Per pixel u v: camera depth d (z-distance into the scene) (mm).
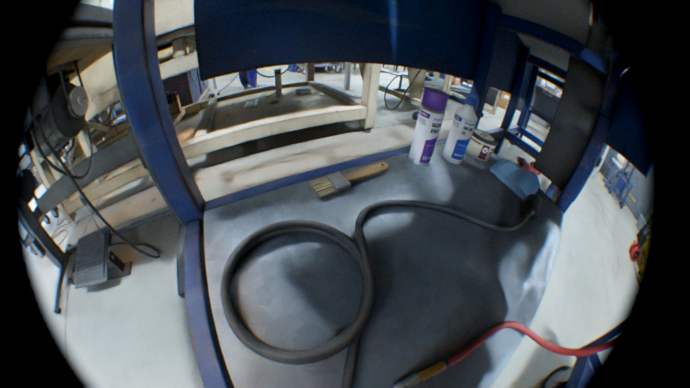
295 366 165
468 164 523
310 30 287
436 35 395
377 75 1006
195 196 330
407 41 380
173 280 443
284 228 314
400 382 141
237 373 145
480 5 353
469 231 327
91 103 311
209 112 1119
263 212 354
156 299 376
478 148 530
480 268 263
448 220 350
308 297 240
